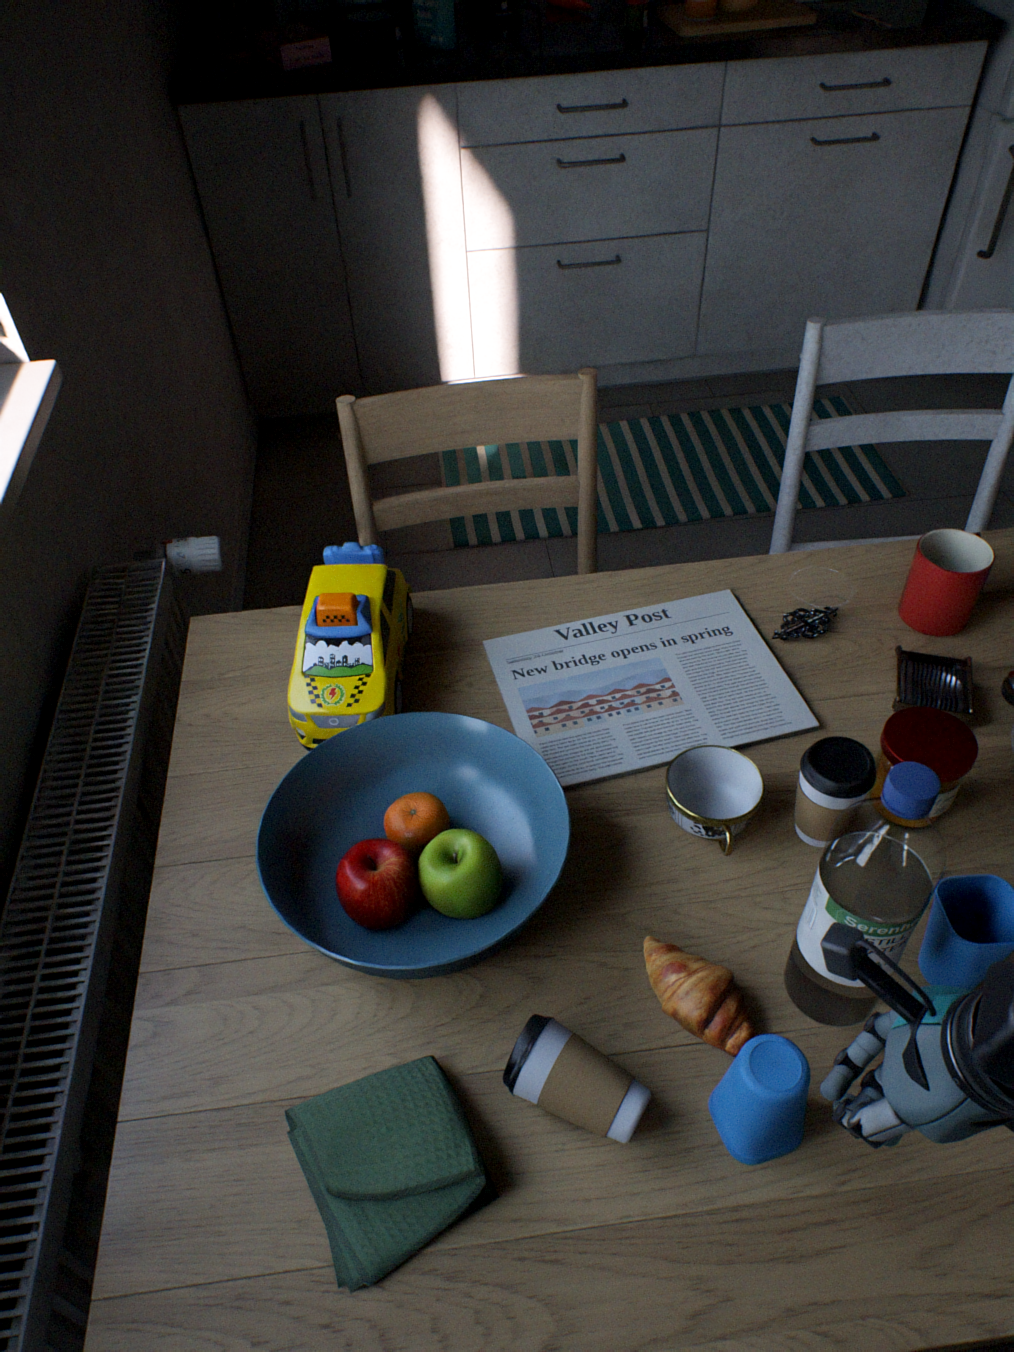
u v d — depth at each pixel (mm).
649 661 1122
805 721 1049
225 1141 782
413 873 877
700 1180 749
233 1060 827
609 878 935
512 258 2638
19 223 1265
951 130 2538
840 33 2315
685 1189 745
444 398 1391
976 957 781
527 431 1446
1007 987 447
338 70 2259
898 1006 514
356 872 862
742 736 1039
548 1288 703
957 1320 680
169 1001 866
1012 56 2390
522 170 2483
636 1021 837
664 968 837
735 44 2305
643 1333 682
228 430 2497
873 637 1146
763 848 952
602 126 2433
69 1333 770
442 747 990
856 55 2388
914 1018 513
